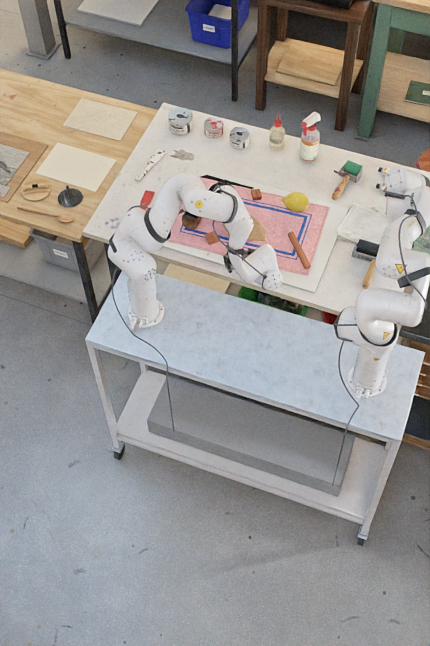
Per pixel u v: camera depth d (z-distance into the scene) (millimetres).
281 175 3256
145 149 3363
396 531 3354
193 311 2875
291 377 2713
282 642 3126
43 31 4989
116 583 3272
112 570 3302
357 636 3130
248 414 3315
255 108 4786
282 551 3323
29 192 3301
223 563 3303
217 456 3326
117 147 3445
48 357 3880
